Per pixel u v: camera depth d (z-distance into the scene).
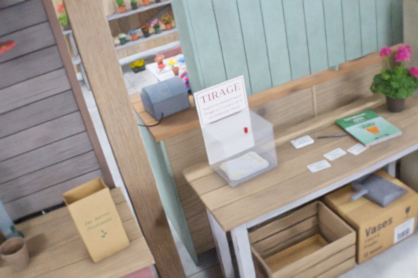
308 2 2.117
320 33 2.219
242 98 1.990
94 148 1.894
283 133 2.213
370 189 2.287
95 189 1.587
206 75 2.078
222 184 1.942
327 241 2.491
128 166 1.989
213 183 1.961
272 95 2.263
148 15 5.851
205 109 1.928
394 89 2.042
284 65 2.217
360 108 2.280
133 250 1.619
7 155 1.760
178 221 2.564
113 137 1.902
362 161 1.882
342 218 2.325
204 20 1.959
